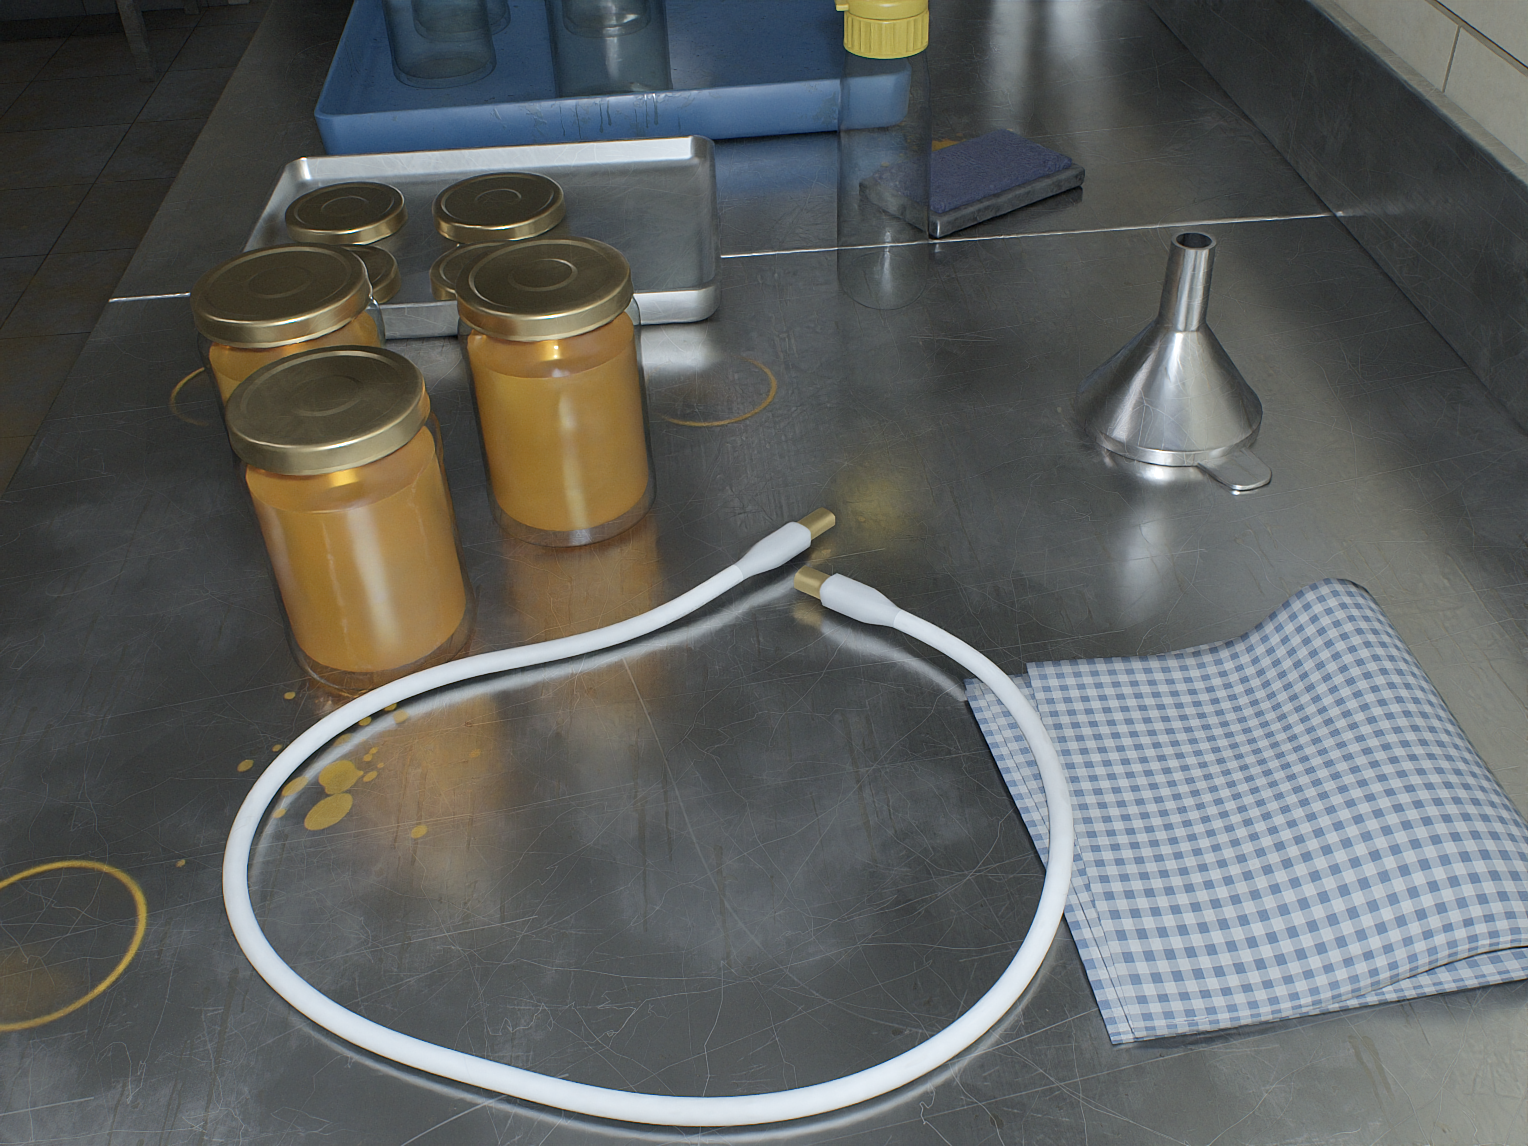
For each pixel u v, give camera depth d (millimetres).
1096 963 427
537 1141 393
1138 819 463
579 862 467
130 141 2981
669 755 502
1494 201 639
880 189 819
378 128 877
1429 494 601
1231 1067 402
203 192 877
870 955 436
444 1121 398
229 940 448
